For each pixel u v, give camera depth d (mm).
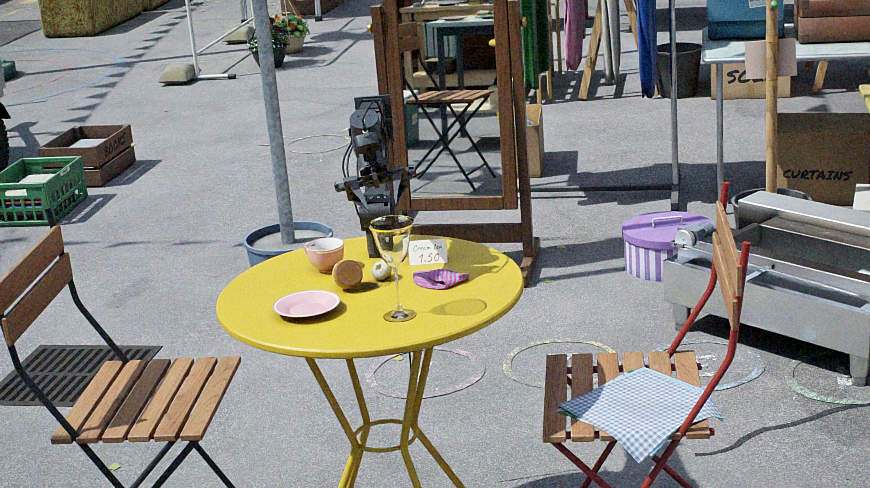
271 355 4388
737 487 3395
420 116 4795
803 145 5268
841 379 3903
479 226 4914
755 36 5302
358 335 2671
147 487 3632
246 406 4050
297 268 3053
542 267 4938
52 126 7590
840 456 3496
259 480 3622
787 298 3933
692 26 8793
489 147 4779
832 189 5294
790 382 3909
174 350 4487
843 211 4274
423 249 3015
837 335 3839
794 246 4227
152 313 4813
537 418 3832
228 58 8993
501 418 3850
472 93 4736
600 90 7367
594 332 4359
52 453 3859
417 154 4836
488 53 4685
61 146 6567
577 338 4325
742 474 3452
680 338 3072
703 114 6741
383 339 2643
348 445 3769
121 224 5808
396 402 3998
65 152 6331
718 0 5213
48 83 8708
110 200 6154
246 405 4057
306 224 4742
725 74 6932
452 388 4050
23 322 2923
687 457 3557
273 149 4490
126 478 3688
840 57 4963
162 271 5214
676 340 3077
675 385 2924
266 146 6818
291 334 2702
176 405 3035
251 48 8600
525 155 4778
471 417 3870
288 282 2975
